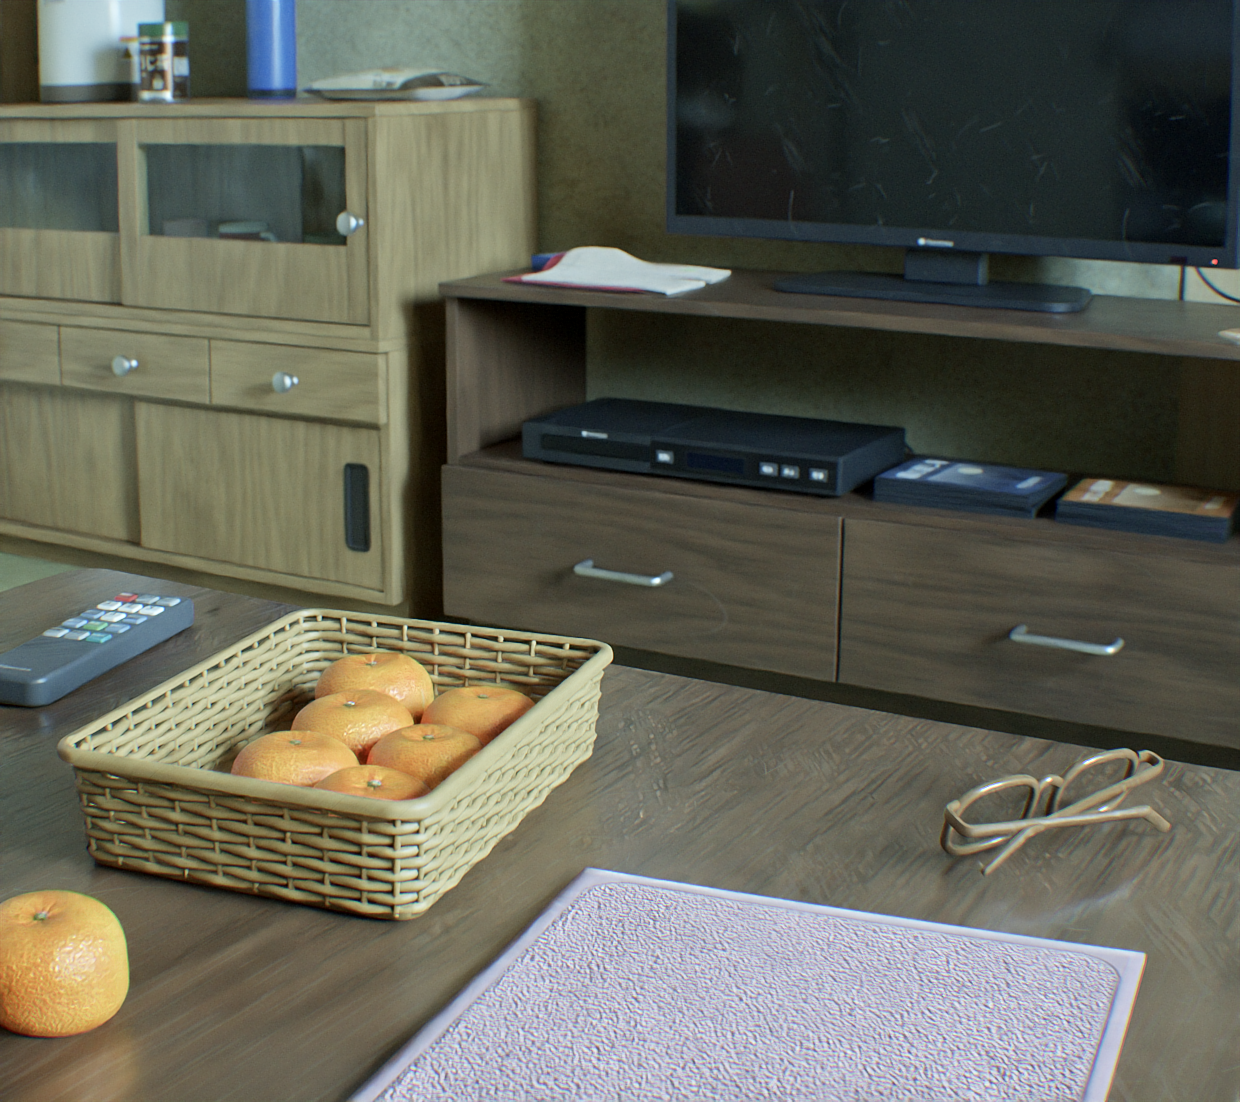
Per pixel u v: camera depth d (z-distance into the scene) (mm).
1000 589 2079
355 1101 659
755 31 2326
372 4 2862
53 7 2839
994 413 2459
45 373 2811
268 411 2615
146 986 753
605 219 2716
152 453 2749
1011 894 831
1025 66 2154
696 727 1053
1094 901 820
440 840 813
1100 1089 654
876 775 977
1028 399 2431
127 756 906
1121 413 2367
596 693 986
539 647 1020
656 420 2412
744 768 991
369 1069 691
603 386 2768
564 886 850
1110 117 2111
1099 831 897
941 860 870
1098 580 2017
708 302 2210
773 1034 706
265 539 2662
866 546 2157
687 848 890
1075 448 2408
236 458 2664
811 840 897
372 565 2568
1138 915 804
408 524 2569
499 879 858
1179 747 2056
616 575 2297
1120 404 2366
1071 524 2081
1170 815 913
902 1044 695
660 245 2677
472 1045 701
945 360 2483
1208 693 1971
